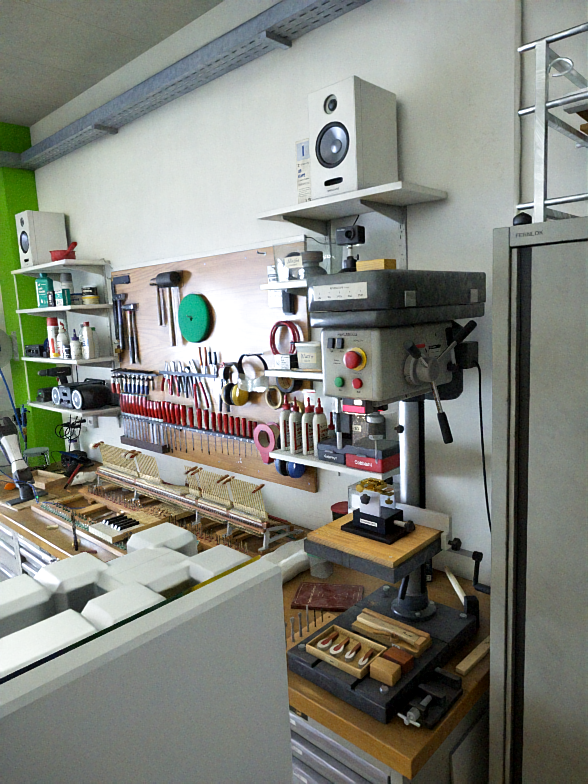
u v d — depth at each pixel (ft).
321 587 5.901
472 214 5.400
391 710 3.999
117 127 9.350
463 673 4.456
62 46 8.262
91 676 0.237
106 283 10.377
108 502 8.722
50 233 10.736
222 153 7.708
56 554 7.403
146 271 9.300
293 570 6.194
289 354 6.433
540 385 3.637
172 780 0.272
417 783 3.996
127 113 8.724
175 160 8.446
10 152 11.031
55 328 10.671
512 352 3.733
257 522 6.732
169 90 7.906
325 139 5.500
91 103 9.853
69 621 0.271
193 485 7.675
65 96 10.141
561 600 3.745
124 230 9.704
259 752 0.316
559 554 3.710
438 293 4.306
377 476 5.551
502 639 4.067
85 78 9.420
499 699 4.155
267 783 0.323
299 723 4.522
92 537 7.439
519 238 3.577
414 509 4.657
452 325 4.935
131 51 8.539
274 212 5.994
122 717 0.249
